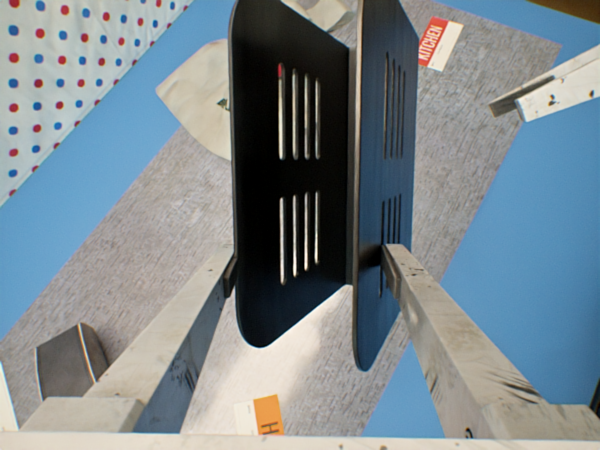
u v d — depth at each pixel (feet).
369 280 0.514
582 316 1.535
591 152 1.789
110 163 1.984
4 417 1.567
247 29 0.516
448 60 2.042
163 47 2.250
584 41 2.021
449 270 1.644
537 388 1.456
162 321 0.358
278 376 1.542
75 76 1.956
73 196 1.931
